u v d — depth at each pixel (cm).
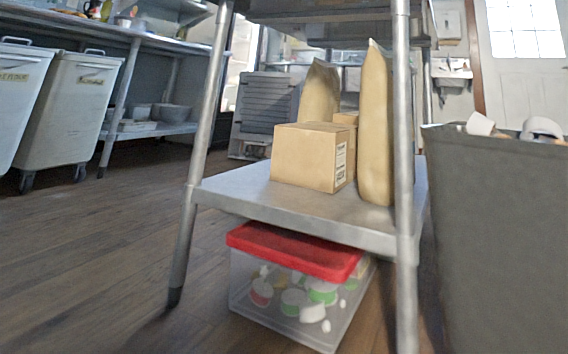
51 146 150.3
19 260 91.0
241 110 249.1
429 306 82.3
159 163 213.3
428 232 128.9
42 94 154.9
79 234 108.6
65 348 62.4
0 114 133.9
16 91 139.3
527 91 284.1
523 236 54.1
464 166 62.3
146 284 83.9
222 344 65.8
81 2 223.2
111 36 189.1
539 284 51.3
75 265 90.3
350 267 70.1
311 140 92.9
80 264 91.0
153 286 83.2
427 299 85.2
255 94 250.3
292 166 92.9
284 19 115.0
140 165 205.0
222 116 278.9
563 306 49.0
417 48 172.1
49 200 136.9
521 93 285.2
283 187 88.5
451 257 59.7
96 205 134.7
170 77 290.6
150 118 278.6
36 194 142.9
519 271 53.2
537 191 54.6
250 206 75.4
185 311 74.7
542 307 50.4
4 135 134.7
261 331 70.0
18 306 72.9
